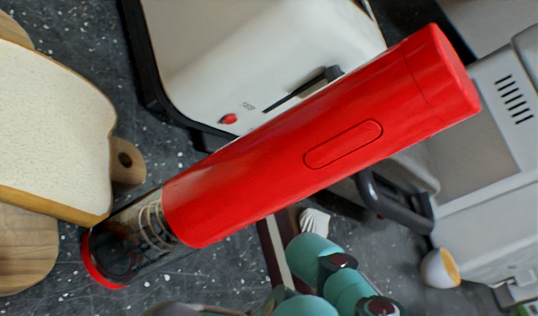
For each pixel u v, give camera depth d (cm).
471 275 100.4
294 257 24.1
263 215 31.9
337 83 28.3
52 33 44.2
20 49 36.3
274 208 31.3
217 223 32.1
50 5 45.6
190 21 46.7
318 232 53.7
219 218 31.8
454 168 99.4
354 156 28.0
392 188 80.5
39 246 32.3
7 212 31.6
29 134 33.7
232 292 48.0
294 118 29.0
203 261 46.7
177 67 46.6
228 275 48.6
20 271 30.7
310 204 68.8
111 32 50.8
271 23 42.2
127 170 41.3
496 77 98.9
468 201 96.9
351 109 27.0
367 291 20.7
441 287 90.1
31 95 35.2
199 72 45.5
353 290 20.9
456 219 97.5
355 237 75.8
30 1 43.9
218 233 32.9
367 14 51.3
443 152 101.2
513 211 92.5
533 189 91.5
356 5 49.1
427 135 27.3
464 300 104.6
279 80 46.9
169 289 41.9
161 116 51.2
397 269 83.4
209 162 32.1
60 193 33.5
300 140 28.5
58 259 35.1
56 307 33.5
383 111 26.4
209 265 47.1
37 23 43.4
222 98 46.9
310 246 23.8
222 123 50.9
